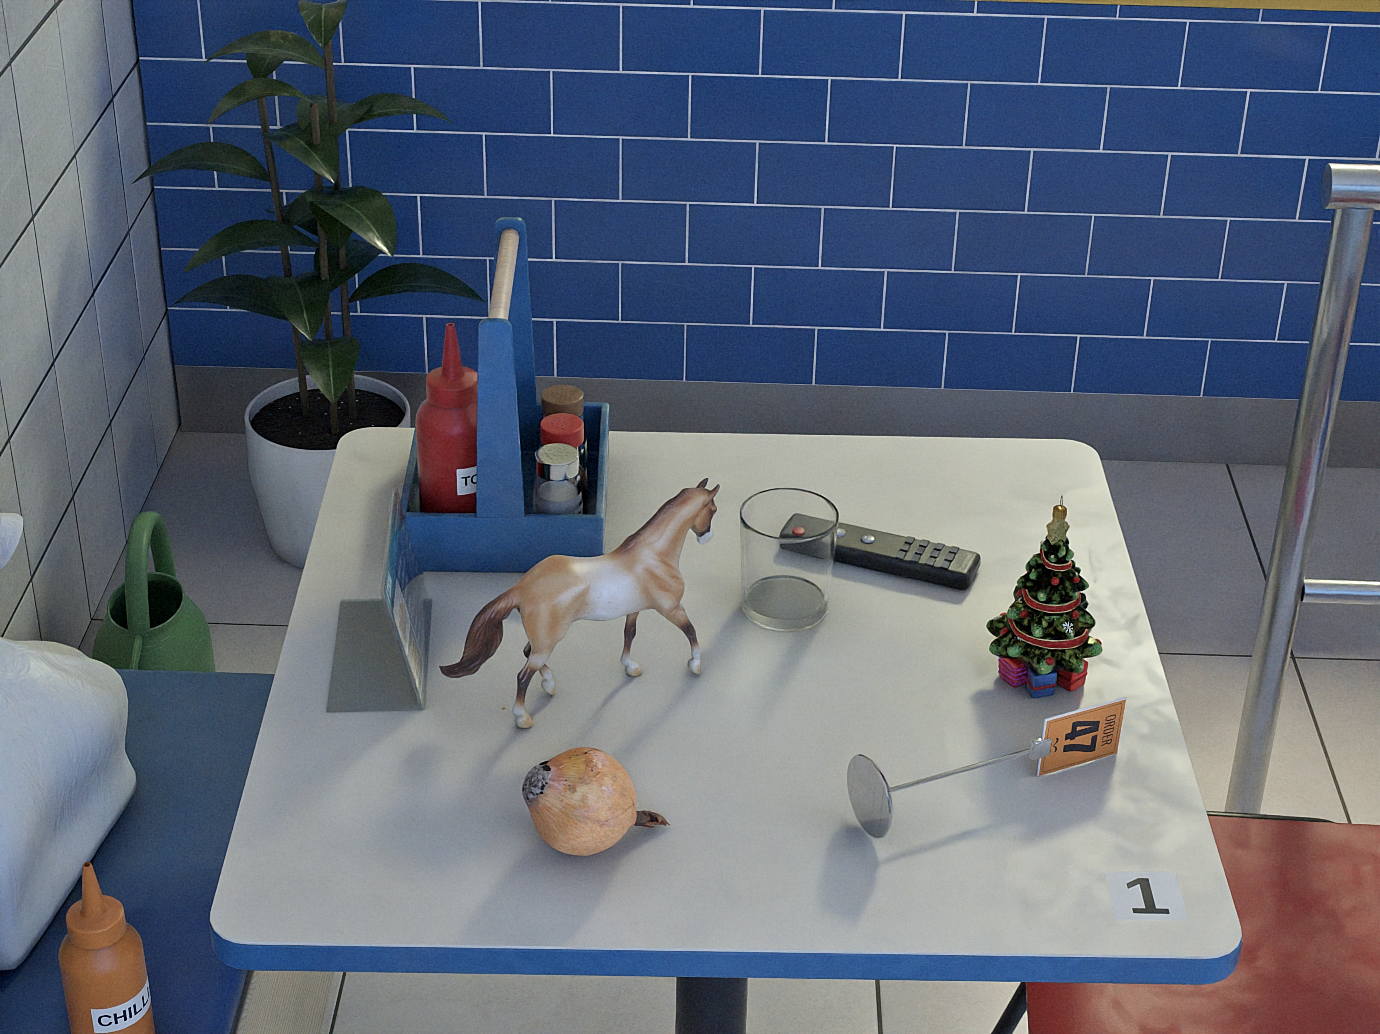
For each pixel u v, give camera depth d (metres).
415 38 3.235
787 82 3.256
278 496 3.175
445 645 1.806
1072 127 3.280
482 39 3.234
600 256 3.407
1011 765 1.688
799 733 1.716
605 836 1.557
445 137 3.313
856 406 3.534
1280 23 3.191
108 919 1.731
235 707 2.219
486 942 1.513
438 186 3.354
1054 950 1.518
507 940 1.515
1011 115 3.273
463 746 1.694
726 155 3.317
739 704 1.746
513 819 1.623
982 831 1.622
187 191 3.368
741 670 1.785
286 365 3.517
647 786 1.658
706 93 3.267
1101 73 3.236
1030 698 1.761
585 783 1.549
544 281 3.431
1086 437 3.553
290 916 1.531
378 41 3.239
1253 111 3.260
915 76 3.246
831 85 3.256
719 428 3.561
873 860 1.592
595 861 1.585
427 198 3.364
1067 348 3.467
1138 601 1.881
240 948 1.511
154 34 3.242
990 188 3.333
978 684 1.775
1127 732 1.726
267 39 2.988
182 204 3.380
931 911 1.548
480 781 1.659
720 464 2.059
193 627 2.826
